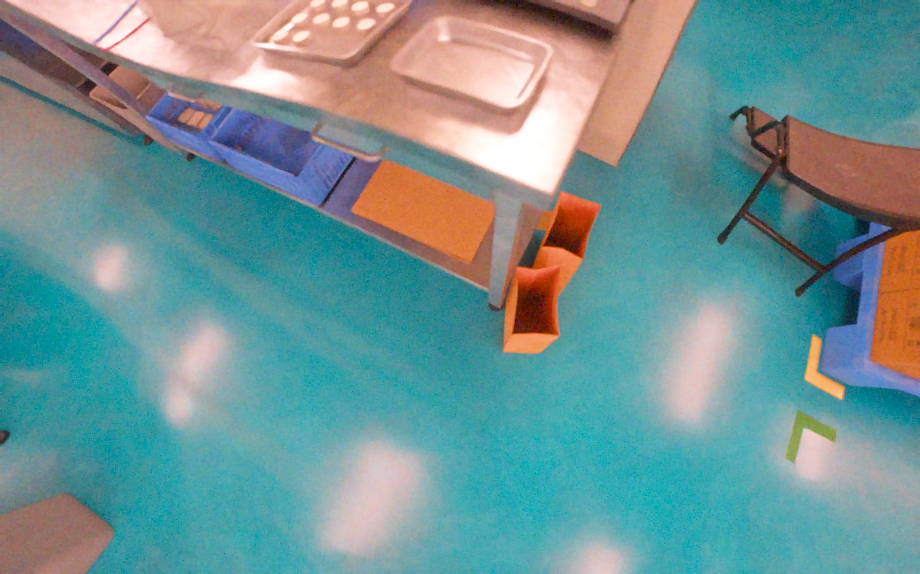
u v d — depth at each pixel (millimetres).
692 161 1284
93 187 1428
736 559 902
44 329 1231
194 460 1073
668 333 1123
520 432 1072
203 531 1003
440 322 1167
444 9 473
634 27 728
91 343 1203
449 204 1061
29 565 861
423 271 1211
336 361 1149
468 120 410
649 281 1170
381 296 1196
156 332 1200
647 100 934
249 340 1177
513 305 907
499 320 1160
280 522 1017
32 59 1025
